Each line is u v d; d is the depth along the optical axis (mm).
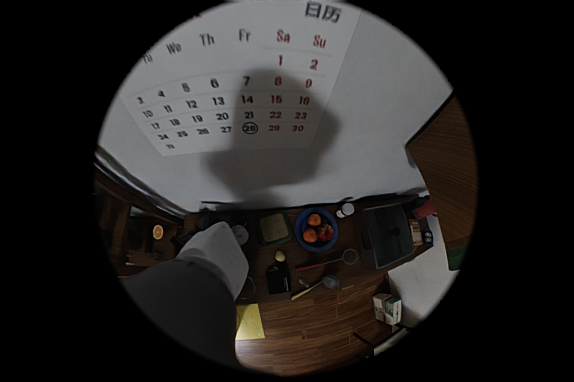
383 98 190
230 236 214
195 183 380
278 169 370
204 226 200
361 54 127
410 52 106
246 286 512
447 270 587
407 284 967
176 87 134
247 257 473
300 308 1122
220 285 100
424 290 749
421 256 888
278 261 576
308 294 524
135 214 604
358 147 315
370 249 564
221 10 68
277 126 231
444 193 200
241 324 974
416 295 817
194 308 60
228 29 90
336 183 500
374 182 540
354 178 478
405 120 233
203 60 115
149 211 425
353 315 1102
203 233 169
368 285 1263
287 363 798
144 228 521
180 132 204
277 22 92
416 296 812
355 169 417
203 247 140
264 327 997
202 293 76
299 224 637
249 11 76
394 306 887
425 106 192
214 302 77
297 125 234
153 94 129
